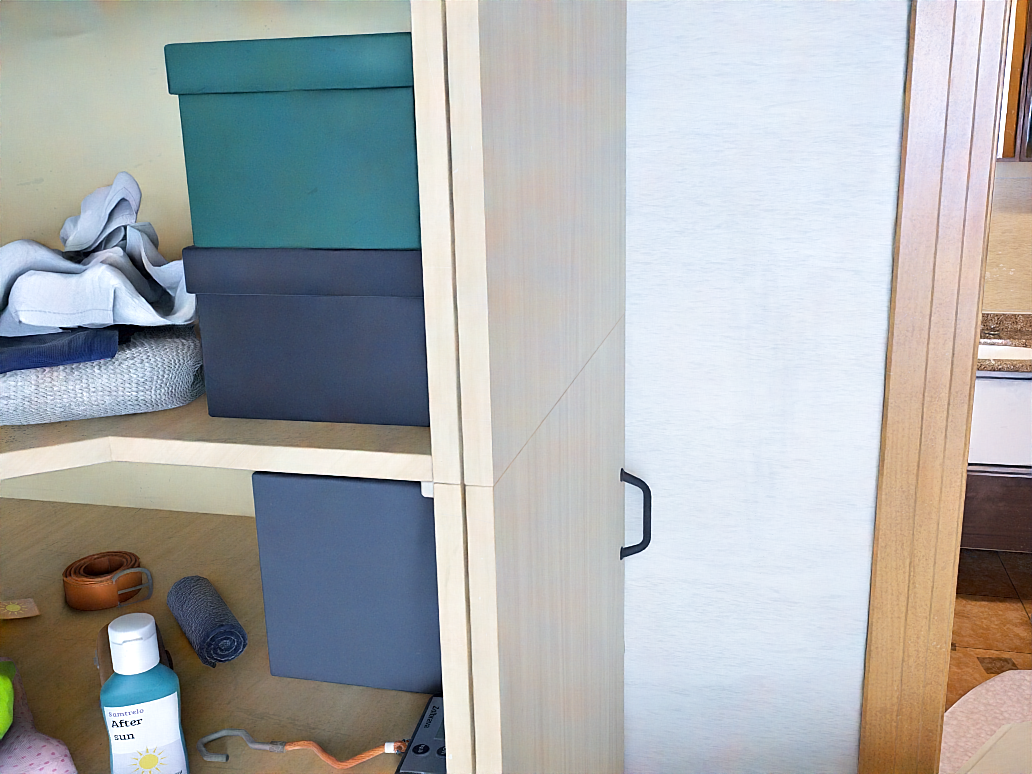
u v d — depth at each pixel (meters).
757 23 1.060
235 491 1.330
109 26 1.207
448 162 0.563
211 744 0.844
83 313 0.704
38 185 1.285
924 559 1.145
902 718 1.199
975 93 1.016
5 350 0.691
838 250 1.098
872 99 1.052
